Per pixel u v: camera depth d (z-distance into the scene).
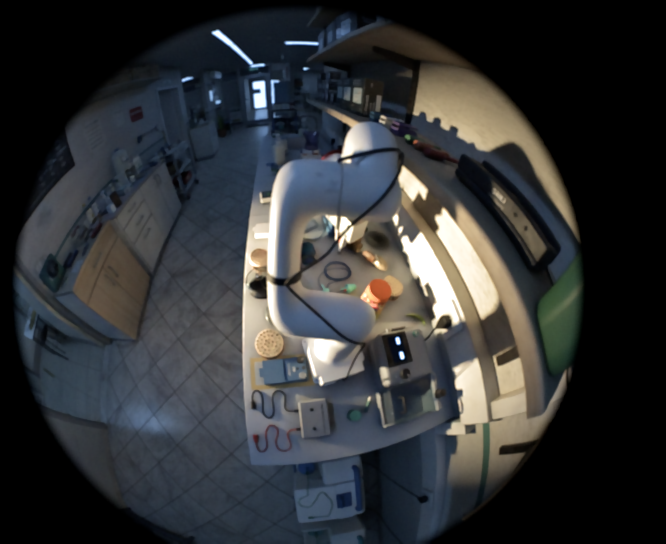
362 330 0.299
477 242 0.161
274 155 1.106
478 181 0.176
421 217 0.568
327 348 0.389
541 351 0.071
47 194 0.397
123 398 1.106
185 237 2.113
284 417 0.447
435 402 0.367
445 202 0.202
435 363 0.505
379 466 0.890
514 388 0.208
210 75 2.761
